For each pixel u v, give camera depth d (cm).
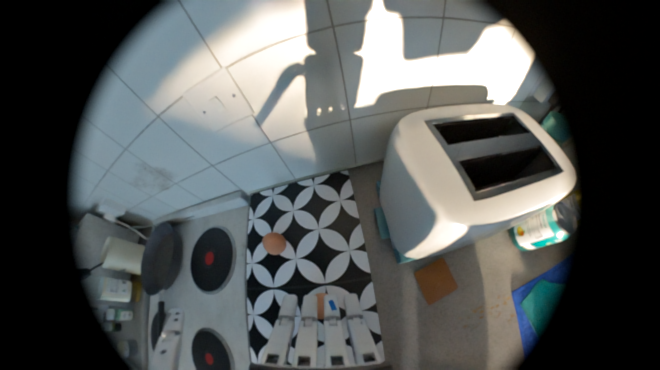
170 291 35.7
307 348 8.2
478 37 12.0
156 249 43.1
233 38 12.6
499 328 15.2
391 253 27.2
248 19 11.2
